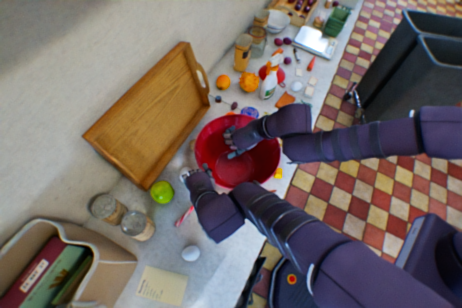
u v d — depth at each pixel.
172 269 0.692
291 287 1.154
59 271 0.522
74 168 0.587
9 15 0.326
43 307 0.520
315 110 1.049
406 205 1.708
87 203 0.699
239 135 0.626
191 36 0.812
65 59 0.437
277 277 1.177
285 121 0.506
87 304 0.447
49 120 0.463
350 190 1.727
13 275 0.493
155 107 0.752
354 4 1.490
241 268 0.711
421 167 1.889
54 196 0.564
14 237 0.453
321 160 0.458
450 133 0.301
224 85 1.010
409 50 1.420
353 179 1.774
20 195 0.475
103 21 0.473
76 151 0.568
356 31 2.766
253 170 0.869
